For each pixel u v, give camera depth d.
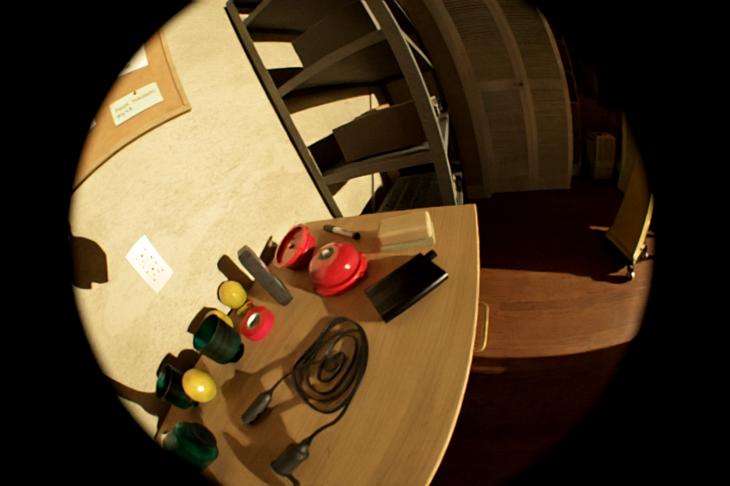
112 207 0.183
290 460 0.111
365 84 1.076
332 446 0.139
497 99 1.106
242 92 0.442
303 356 0.258
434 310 0.247
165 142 0.281
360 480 0.095
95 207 0.141
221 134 0.412
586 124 1.051
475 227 0.334
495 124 1.252
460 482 0.278
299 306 0.352
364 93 1.101
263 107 0.518
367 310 0.292
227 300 0.377
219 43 0.315
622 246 0.482
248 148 0.491
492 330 0.819
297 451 0.122
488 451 0.357
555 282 0.793
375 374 0.206
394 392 0.179
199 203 0.379
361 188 1.010
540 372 0.517
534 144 1.172
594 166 1.009
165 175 0.296
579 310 0.588
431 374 0.181
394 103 1.452
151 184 0.267
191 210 0.361
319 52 0.416
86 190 0.113
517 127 1.175
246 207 0.495
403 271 0.301
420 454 0.108
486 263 1.156
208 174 0.395
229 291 0.382
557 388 0.403
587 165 1.152
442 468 0.375
